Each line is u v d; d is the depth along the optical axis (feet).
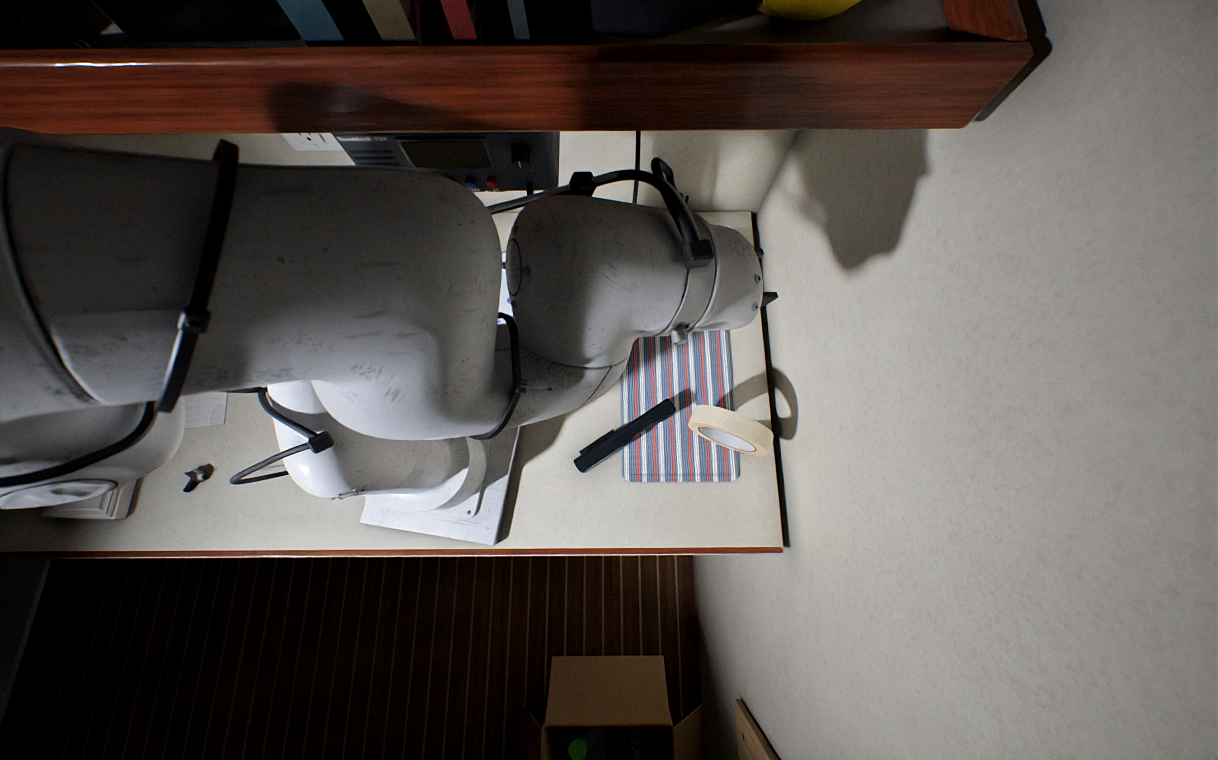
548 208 0.690
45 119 0.881
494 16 0.939
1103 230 0.723
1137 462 0.678
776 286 2.147
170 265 0.392
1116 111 0.703
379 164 1.141
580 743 3.123
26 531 1.992
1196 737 0.612
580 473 2.050
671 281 0.755
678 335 0.849
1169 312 0.638
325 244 0.459
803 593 1.866
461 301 0.561
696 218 0.821
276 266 0.437
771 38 0.922
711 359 2.179
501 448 2.030
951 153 1.043
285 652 4.151
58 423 0.500
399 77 0.796
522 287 0.711
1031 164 0.845
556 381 0.780
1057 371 0.799
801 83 0.813
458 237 0.539
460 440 1.793
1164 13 0.642
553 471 2.053
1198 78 0.605
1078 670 0.766
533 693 4.062
